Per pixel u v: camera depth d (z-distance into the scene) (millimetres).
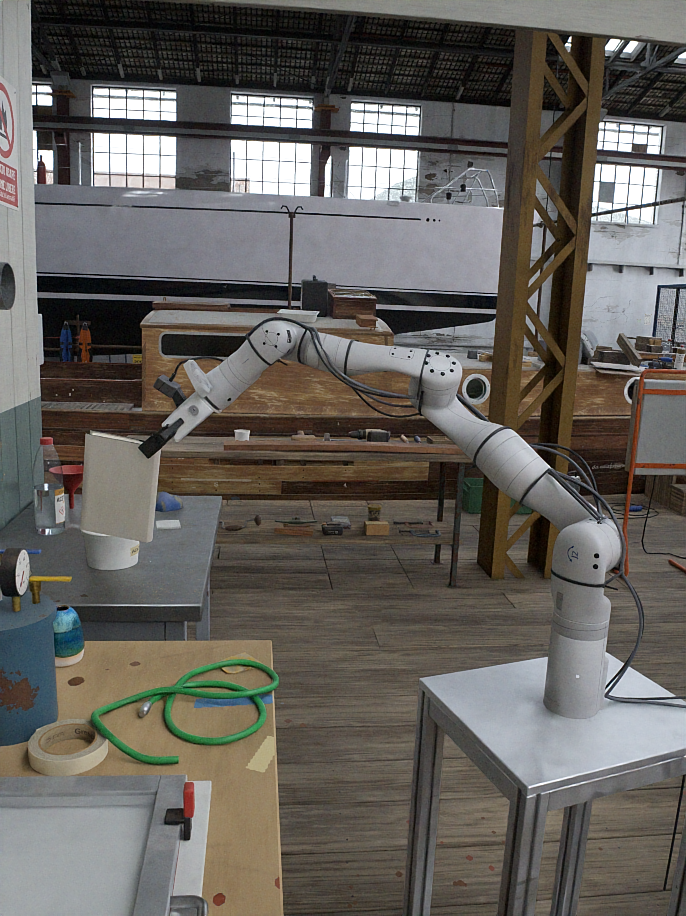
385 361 1385
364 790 2397
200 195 12919
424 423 6060
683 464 4419
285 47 17271
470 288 15604
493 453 1298
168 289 13479
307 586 4151
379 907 1916
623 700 1292
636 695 1320
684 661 3385
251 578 4239
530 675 1384
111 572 1792
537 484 1273
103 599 1628
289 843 2142
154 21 16320
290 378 6487
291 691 3009
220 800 980
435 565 4574
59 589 1673
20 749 1070
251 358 1419
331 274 14422
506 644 3510
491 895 1968
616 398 7213
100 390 6653
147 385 6355
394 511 5763
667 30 2424
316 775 2467
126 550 1812
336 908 1907
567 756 1129
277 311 7263
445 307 15667
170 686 1222
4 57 2031
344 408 6572
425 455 4041
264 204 13324
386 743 2668
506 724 1215
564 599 1217
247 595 3989
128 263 12963
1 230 2062
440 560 4669
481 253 15358
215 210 13069
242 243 13457
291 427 5899
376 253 14520
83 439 5759
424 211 14506
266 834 919
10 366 2170
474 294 15684
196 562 1886
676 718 1246
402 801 2349
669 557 4879
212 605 3838
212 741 1100
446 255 15100
